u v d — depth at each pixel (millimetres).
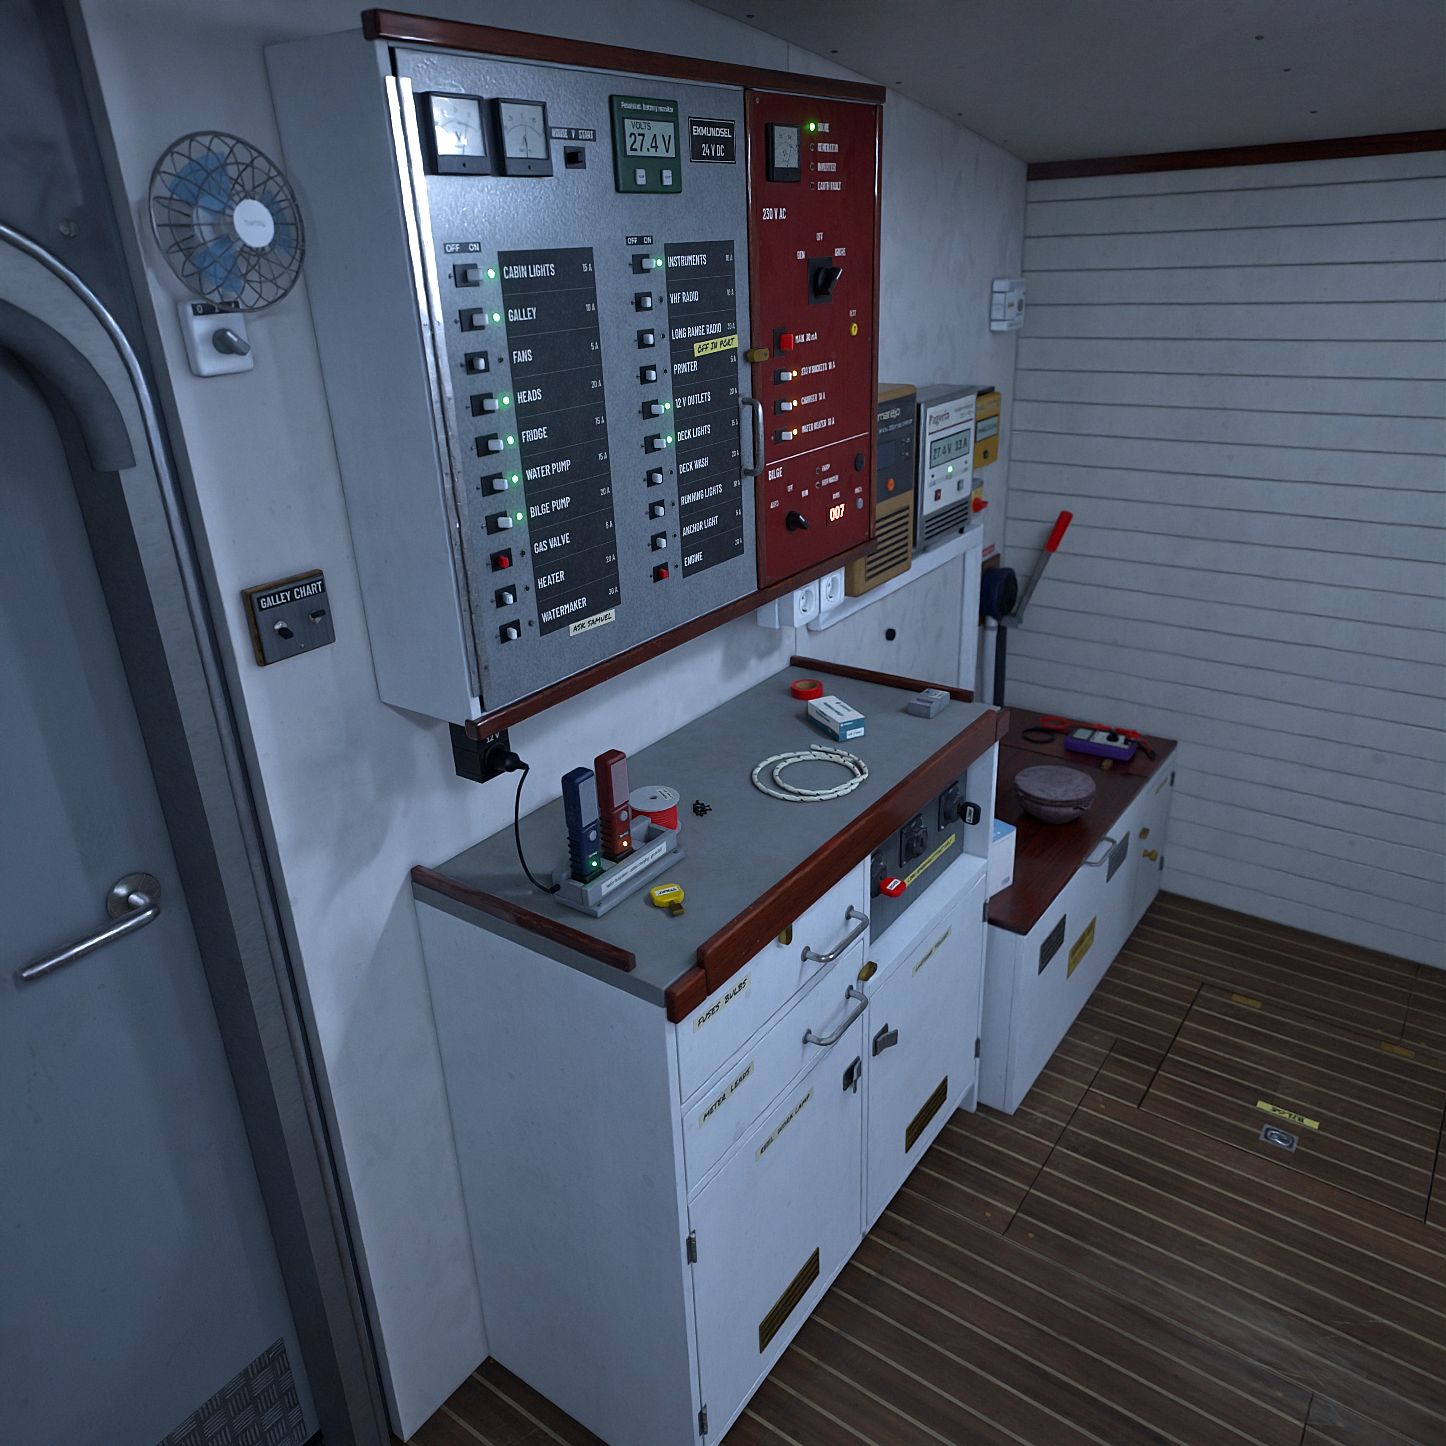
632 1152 1410
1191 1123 2265
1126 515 2753
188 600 1174
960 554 2752
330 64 1077
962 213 2397
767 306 1600
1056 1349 1827
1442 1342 1824
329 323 1206
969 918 2053
